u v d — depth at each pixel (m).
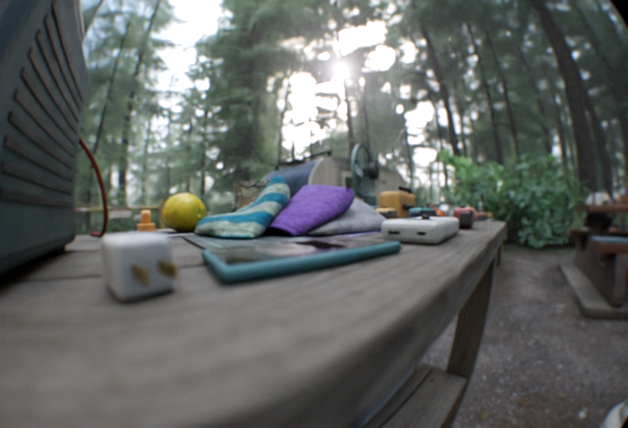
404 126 23.484
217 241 0.267
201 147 10.176
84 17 6.186
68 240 0.167
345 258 0.155
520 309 1.358
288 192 0.362
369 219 0.371
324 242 0.196
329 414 0.053
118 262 0.077
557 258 2.518
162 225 4.061
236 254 0.148
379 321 0.073
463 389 0.499
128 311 0.073
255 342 0.062
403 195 0.631
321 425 0.051
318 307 0.088
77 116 0.165
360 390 0.062
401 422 0.403
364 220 0.364
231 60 11.612
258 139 13.644
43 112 0.089
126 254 0.080
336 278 0.128
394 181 4.338
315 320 0.077
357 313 0.081
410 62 21.930
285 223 0.308
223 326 0.071
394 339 0.072
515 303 1.482
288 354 0.056
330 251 0.155
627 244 0.653
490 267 0.488
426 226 0.221
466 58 13.244
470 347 0.513
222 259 0.131
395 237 0.247
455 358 0.545
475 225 0.460
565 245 3.224
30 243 0.086
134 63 14.616
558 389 0.487
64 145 0.142
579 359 0.567
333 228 0.331
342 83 13.212
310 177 3.005
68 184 0.166
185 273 0.135
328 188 0.384
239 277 0.116
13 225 0.066
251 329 0.070
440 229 0.216
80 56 0.127
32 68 0.058
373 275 0.130
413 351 0.086
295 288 0.112
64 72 0.104
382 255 0.180
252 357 0.054
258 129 13.305
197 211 0.384
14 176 0.065
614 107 3.780
